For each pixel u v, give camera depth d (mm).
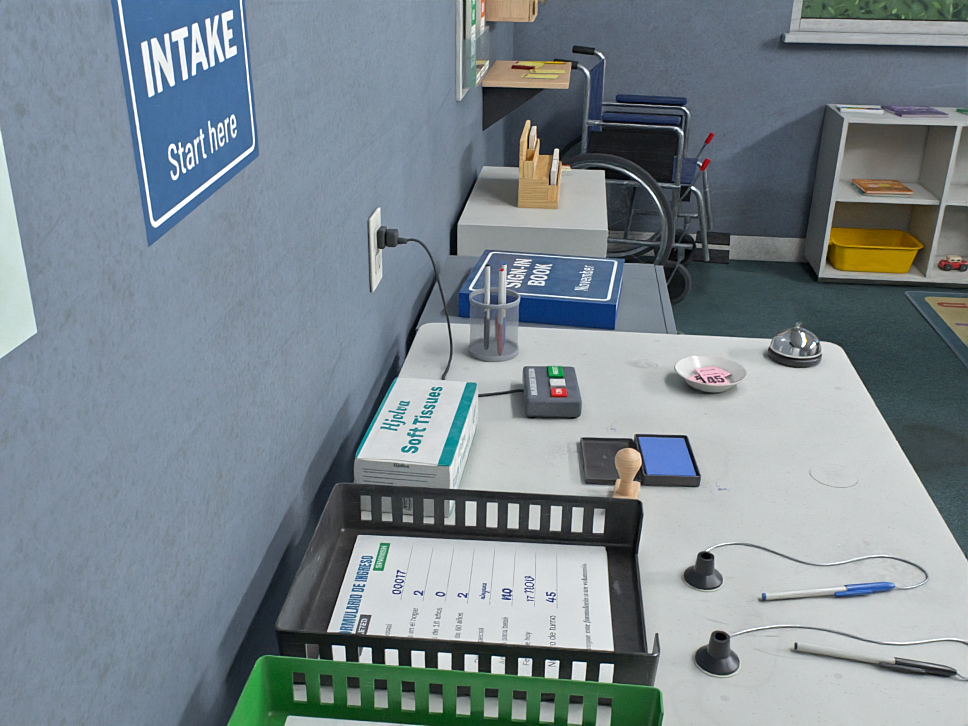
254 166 918
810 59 4068
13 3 519
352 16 1272
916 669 922
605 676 906
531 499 1091
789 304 3920
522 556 1076
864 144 4168
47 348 571
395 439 1185
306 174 1096
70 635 616
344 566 1063
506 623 973
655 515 1169
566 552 1084
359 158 1356
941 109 4034
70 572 611
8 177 521
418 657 926
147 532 723
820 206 4135
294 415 1099
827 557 1095
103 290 635
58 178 573
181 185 750
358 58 1318
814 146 4210
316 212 1146
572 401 1379
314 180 1130
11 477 540
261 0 913
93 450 633
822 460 1294
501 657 928
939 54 4009
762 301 3948
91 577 639
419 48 1801
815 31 4089
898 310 3873
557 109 4258
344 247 1295
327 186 1191
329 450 1272
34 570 569
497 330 1550
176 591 784
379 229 1459
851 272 4112
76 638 624
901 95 4089
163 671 766
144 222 690
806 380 1521
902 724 867
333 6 1174
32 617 570
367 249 1440
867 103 4116
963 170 4169
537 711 835
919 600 1027
